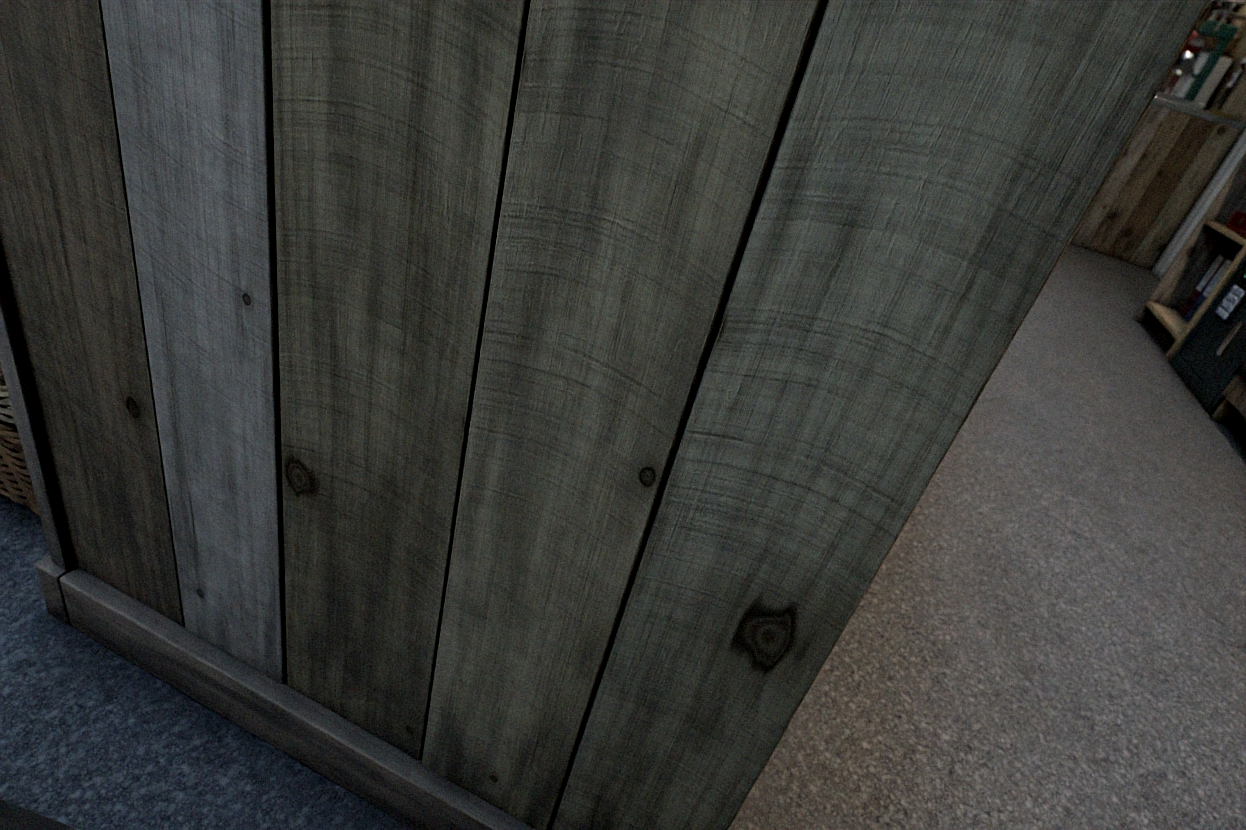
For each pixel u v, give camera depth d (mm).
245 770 667
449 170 375
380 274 421
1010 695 1003
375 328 440
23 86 460
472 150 366
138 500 622
